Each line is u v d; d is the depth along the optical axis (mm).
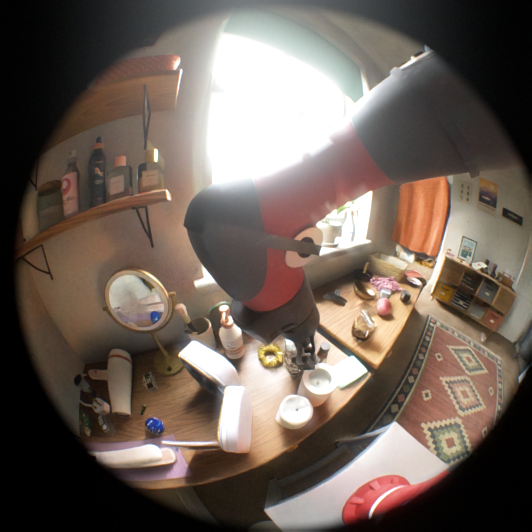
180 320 451
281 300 154
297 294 165
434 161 53
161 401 238
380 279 820
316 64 314
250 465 144
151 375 282
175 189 316
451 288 1446
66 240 146
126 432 108
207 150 418
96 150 103
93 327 246
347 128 92
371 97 54
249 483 277
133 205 171
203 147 394
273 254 123
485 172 638
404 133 53
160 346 328
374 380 907
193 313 473
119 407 139
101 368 228
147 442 116
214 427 219
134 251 302
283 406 242
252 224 103
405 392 726
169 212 330
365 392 829
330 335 540
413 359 987
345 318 577
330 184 132
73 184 89
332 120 1511
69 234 150
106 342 283
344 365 380
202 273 449
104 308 215
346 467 165
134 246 299
